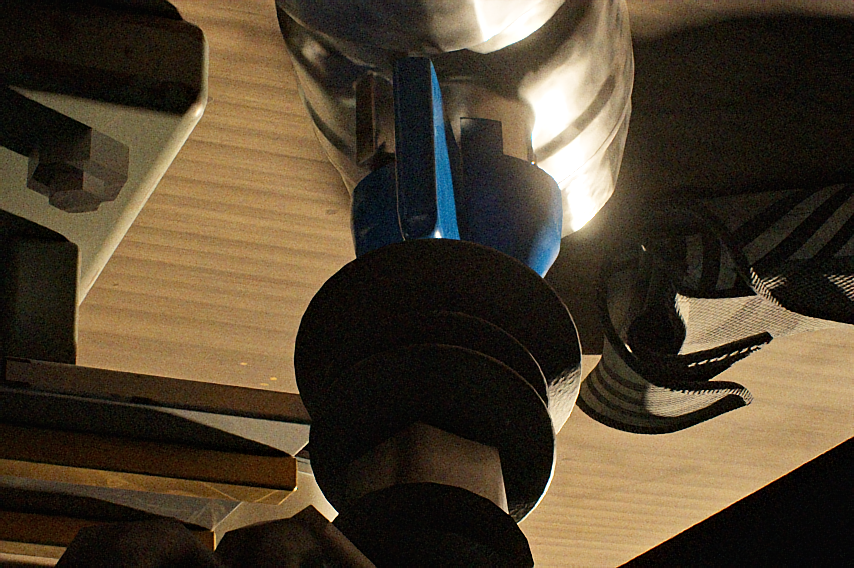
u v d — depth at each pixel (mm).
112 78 257
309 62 216
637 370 335
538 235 204
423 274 158
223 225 329
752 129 302
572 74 216
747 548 3500
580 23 212
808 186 321
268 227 330
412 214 179
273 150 304
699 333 351
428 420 149
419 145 182
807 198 312
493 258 159
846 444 2975
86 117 260
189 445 293
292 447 297
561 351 162
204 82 264
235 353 382
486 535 136
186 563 108
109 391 276
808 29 275
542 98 215
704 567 3610
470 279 158
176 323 367
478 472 143
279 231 332
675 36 276
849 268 313
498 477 144
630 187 320
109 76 256
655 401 349
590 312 368
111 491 315
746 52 281
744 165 314
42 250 292
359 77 212
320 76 216
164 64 261
